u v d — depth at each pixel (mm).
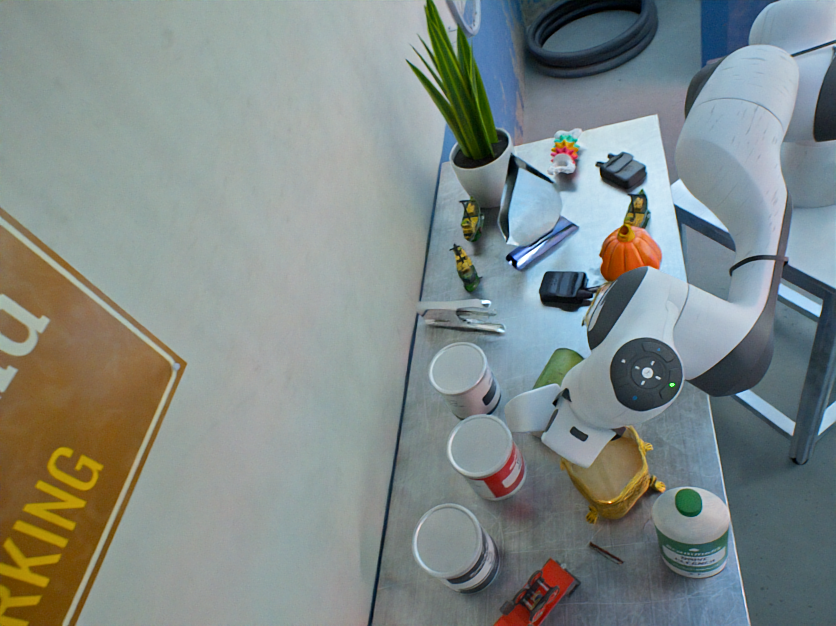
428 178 1533
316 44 1050
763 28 806
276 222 868
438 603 937
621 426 677
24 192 514
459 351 1073
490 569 906
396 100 1386
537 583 858
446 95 1235
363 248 1128
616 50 2956
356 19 1226
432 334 1270
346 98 1137
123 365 583
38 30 546
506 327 1210
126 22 645
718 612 800
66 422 519
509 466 942
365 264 1128
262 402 787
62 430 515
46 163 536
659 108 2720
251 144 833
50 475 500
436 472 1075
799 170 1159
